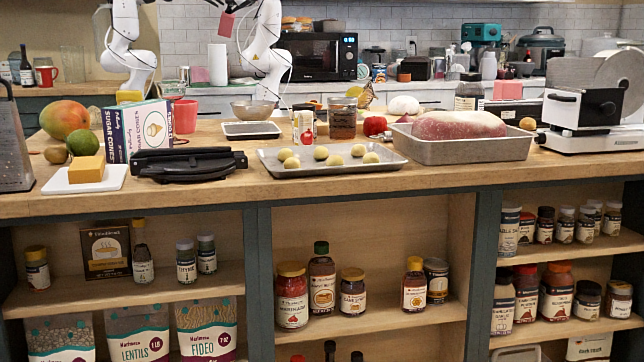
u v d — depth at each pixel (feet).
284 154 4.382
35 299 4.072
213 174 3.854
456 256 5.034
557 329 5.194
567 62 4.846
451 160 4.328
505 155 4.427
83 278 4.412
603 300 5.746
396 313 4.827
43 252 4.117
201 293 4.198
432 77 11.983
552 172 4.370
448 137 4.385
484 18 12.909
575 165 4.404
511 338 5.044
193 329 4.496
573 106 4.501
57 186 3.657
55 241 4.379
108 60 8.271
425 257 5.212
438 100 10.991
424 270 4.936
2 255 4.073
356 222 4.951
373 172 4.142
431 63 11.612
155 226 4.535
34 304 3.998
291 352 5.139
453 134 4.381
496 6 12.901
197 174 3.804
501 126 4.531
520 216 4.990
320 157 4.456
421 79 11.106
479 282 4.677
